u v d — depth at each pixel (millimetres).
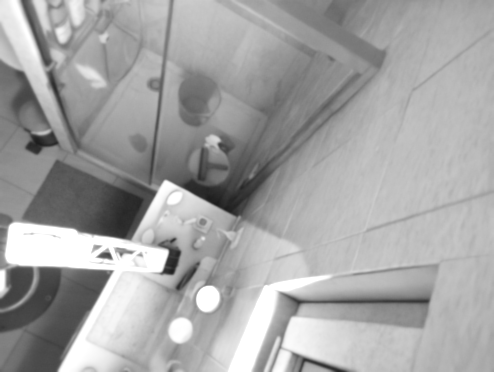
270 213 1226
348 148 818
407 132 591
